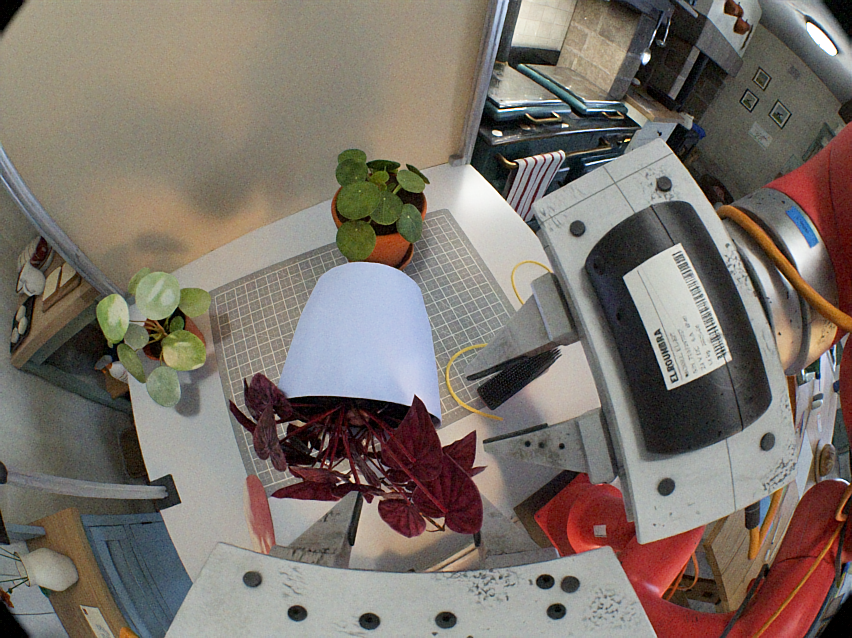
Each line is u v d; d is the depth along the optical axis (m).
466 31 0.489
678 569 0.179
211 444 0.472
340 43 0.415
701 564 0.980
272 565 0.074
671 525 0.068
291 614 0.056
